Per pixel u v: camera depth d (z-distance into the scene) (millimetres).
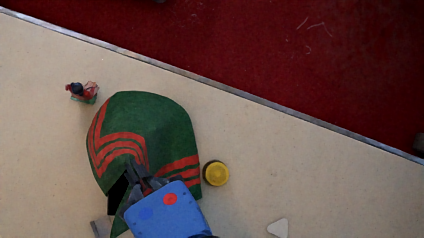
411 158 1202
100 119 1128
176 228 895
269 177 1199
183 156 1179
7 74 1210
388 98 1982
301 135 1204
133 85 1209
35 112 1206
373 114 1978
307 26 1996
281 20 1997
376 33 1996
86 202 1195
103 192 1138
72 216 1193
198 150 1202
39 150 1201
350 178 1199
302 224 1193
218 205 1195
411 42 1994
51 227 1191
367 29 1996
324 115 1978
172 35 1993
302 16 1998
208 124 1205
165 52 1989
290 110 1207
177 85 1209
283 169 1200
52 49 1213
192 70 1986
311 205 1195
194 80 1211
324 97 1981
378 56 1991
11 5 1998
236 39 1993
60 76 1210
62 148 1201
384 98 1982
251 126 1205
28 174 1198
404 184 1198
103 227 1178
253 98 1209
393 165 1200
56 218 1193
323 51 1991
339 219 1193
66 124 1204
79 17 1996
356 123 1976
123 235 1191
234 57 1989
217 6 1999
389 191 1197
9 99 1207
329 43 1993
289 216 1194
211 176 1184
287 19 1997
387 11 2000
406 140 1973
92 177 1198
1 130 1203
